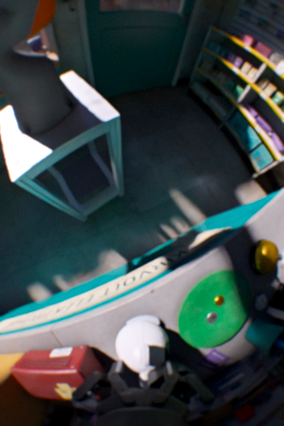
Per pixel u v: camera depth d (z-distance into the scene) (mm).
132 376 208
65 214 1157
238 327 229
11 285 988
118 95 1464
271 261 231
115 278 630
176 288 257
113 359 217
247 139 1200
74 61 829
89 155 1000
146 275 422
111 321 236
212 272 267
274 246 241
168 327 240
